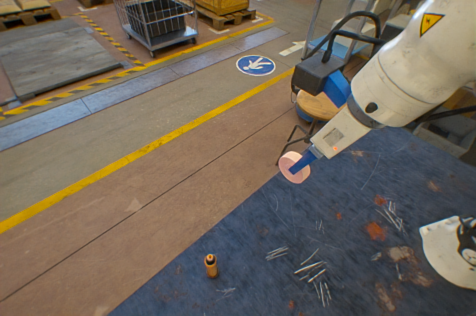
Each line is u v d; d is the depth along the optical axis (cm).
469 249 52.7
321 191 75.3
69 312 113.3
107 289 120.3
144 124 203.3
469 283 56.8
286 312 53.3
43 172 166.3
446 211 72.2
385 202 73.3
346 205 72.3
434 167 83.8
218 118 212.3
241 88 245.5
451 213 71.8
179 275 57.5
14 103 214.5
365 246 64.0
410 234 66.8
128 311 52.3
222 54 293.5
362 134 30.1
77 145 184.4
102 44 299.4
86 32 307.6
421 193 76.2
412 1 408.5
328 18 392.3
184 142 190.9
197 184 164.6
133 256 131.3
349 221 68.8
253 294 55.5
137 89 237.1
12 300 115.6
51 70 243.9
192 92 237.4
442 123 179.2
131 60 275.2
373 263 61.2
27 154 176.5
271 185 76.1
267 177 170.9
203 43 312.3
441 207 73.1
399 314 53.9
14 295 117.0
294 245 63.5
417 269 60.6
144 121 205.9
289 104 230.3
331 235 65.7
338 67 32.4
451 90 22.1
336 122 32.2
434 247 61.3
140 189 160.2
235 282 57.0
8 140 185.0
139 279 123.8
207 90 240.7
